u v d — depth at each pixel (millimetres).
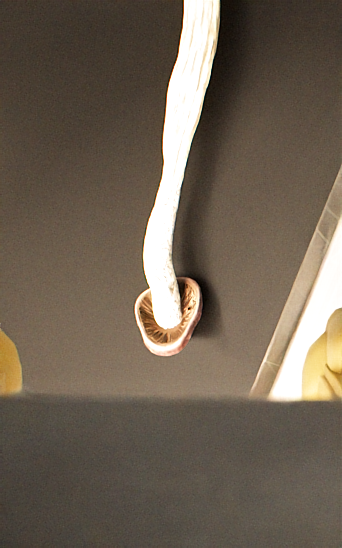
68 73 404
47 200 407
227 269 378
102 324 397
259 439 79
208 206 381
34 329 409
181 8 386
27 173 411
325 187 365
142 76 392
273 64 372
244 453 77
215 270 380
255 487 73
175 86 370
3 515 68
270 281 372
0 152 416
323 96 365
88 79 401
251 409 84
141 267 391
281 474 75
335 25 364
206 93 382
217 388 380
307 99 368
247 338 375
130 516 68
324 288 246
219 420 82
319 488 73
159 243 371
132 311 393
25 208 411
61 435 79
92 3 401
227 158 379
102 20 399
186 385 384
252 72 375
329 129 364
